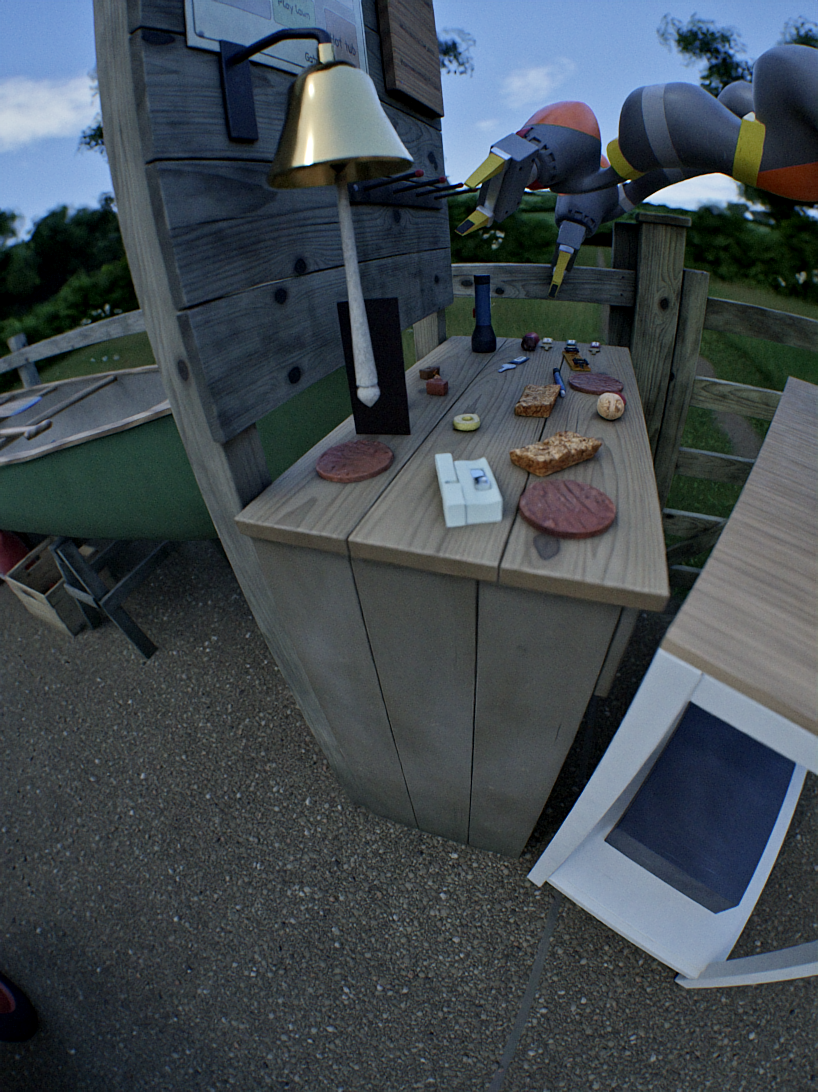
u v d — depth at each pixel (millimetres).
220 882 873
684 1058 434
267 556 478
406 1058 547
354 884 877
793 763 723
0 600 1801
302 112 241
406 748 664
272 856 933
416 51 476
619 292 912
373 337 484
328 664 579
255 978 688
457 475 424
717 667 267
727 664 264
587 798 481
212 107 254
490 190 534
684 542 1251
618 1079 439
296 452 856
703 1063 408
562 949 711
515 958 711
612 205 766
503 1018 605
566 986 642
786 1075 296
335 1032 596
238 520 439
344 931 787
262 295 393
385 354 495
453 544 376
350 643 524
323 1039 582
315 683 632
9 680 1383
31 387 1917
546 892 822
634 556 343
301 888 870
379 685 566
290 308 438
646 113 385
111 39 165
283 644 613
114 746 1179
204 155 272
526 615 390
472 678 479
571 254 759
